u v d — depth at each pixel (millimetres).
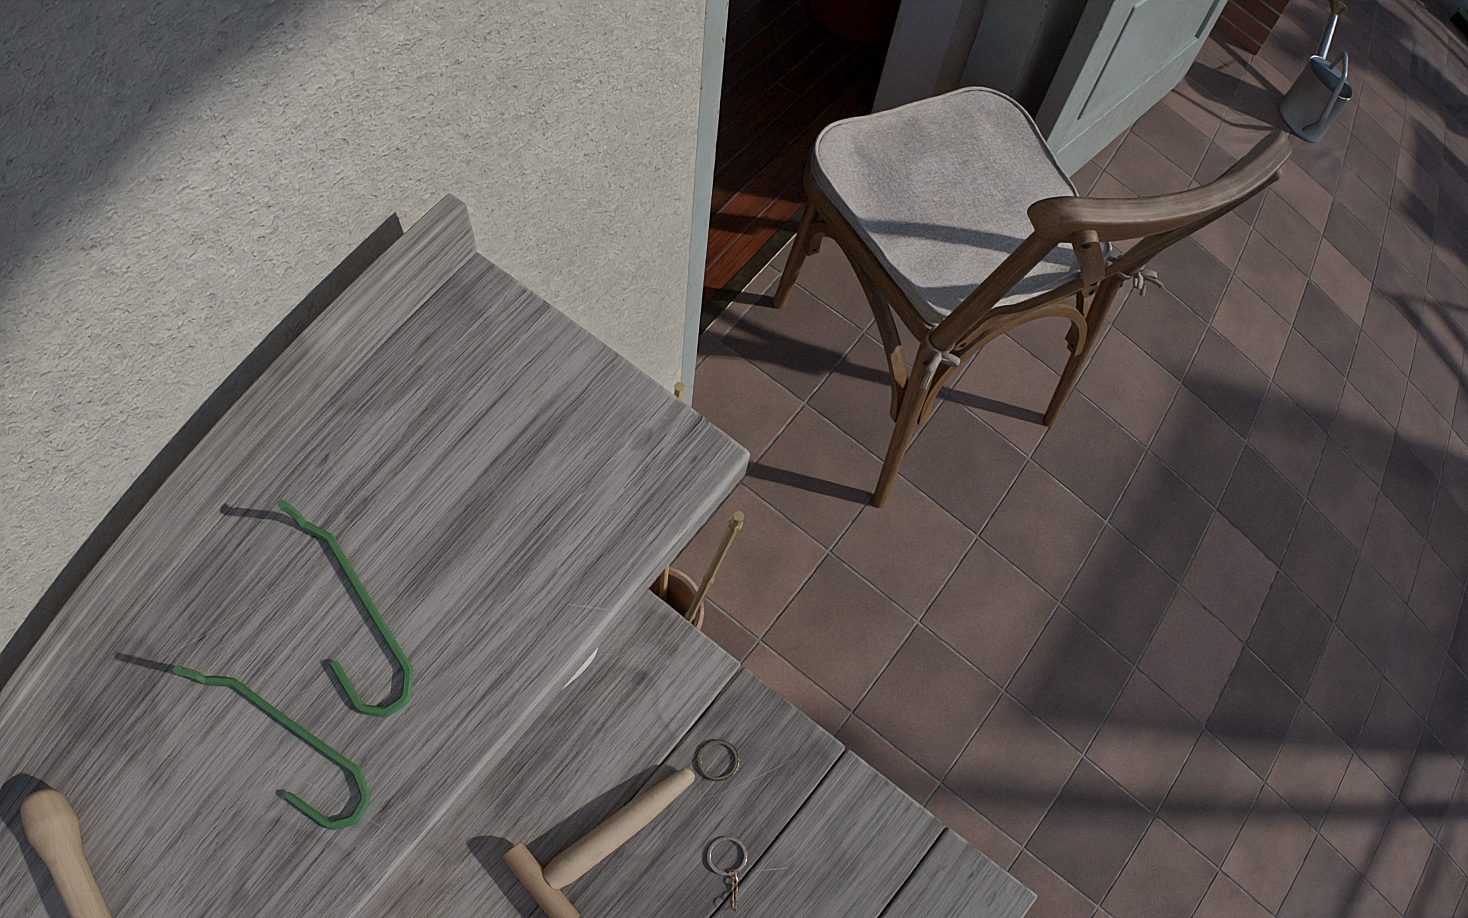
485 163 448
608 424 401
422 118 383
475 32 369
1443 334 1854
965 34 1488
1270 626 1605
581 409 403
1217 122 2038
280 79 298
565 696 724
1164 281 1857
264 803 349
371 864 343
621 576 380
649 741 714
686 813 696
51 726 353
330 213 377
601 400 405
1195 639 1601
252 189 326
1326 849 1452
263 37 277
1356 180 2013
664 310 807
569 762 708
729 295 1819
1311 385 1784
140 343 326
